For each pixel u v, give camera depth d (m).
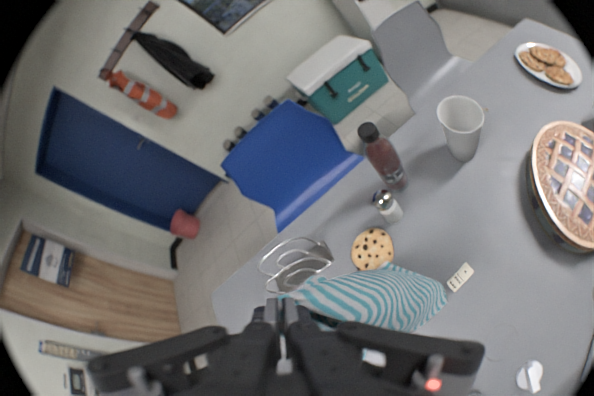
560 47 0.168
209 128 1.743
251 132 0.721
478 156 0.325
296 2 1.159
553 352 0.126
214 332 0.072
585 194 0.127
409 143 0.428
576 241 0.135
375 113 1.445
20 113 0.543
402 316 0.207
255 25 1.224
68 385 0.494
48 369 0.467
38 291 0.785
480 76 0.345
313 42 1.493
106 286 1.537
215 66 1.365
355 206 0.460
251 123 1.885
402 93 1.357
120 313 1.500
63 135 1.060
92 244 1.527
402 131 0.446
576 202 0.140
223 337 0.071
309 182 0.911
